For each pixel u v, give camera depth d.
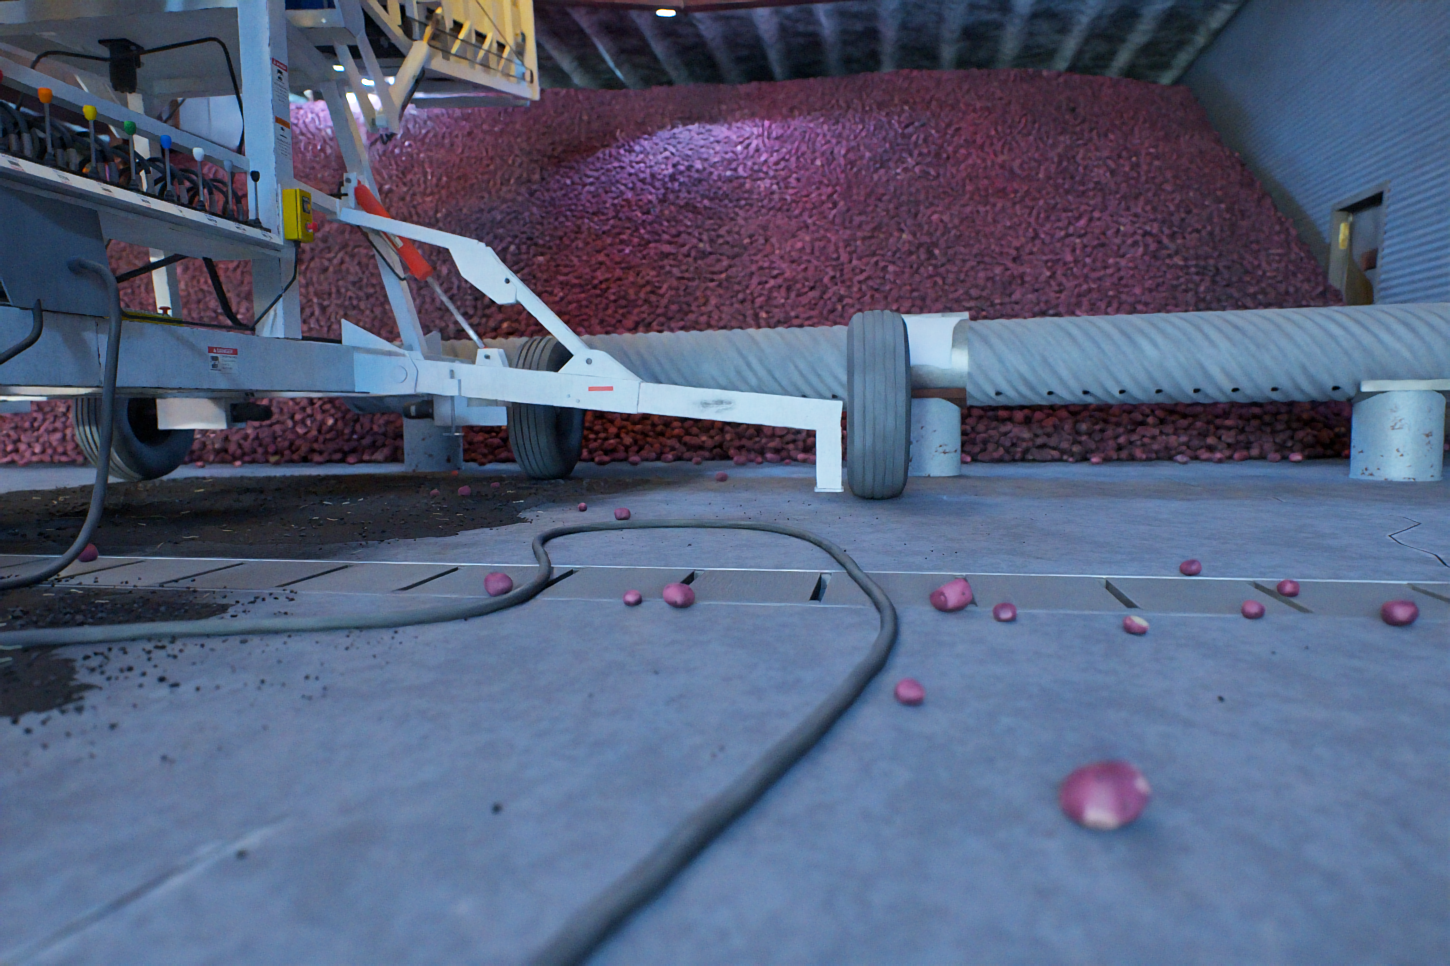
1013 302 7.936
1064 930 0.717
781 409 3.911
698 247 9.433
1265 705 1.240
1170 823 0.895
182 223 2.980
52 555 2.674
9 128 2.510
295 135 14.309
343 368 4.032
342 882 0.804
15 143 2.514
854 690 1.252
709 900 0.767
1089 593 1.961
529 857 0.845
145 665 1.510
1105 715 1.210
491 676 1.422
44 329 2.525
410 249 4.292
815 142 11.382
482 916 0.748
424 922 0.740
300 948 0.707
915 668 1.432
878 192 9.902
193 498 4.296
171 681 1.420
